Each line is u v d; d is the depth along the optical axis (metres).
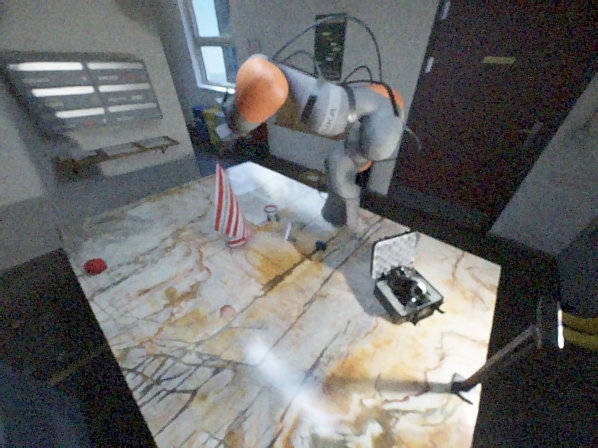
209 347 0.734
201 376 0.668
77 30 1.576
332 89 0.614
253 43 3.123
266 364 0.698
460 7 1.731
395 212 2.682
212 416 0.595
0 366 0.807
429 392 0.651
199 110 4.225
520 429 1.128
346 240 1.179
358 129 0.863
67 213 1.922
